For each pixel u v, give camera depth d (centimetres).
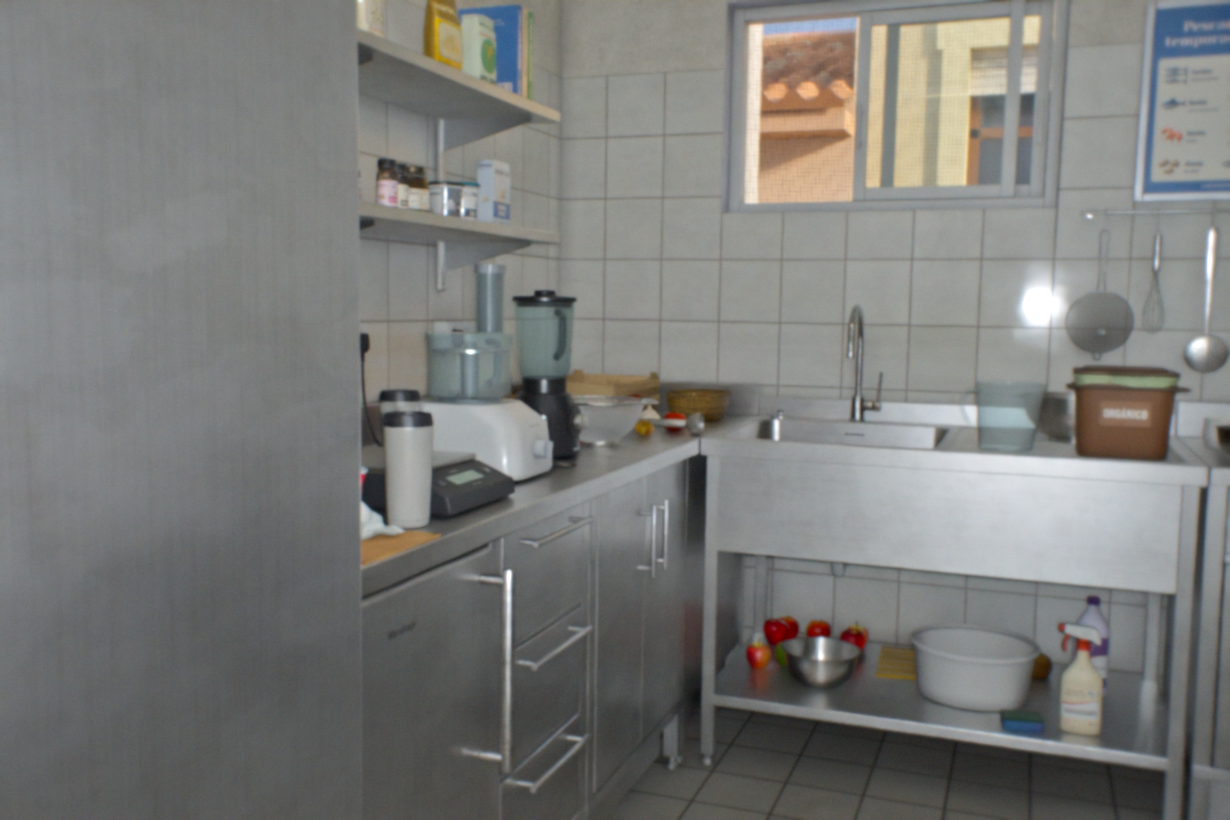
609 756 256.5
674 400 345.9
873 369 355.5
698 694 345.4
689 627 315.4
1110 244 329.6
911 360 351.3
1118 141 326.7
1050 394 324.4
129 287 92.8
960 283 344.5
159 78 95.0
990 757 322.8
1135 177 324.9
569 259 387.4
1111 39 325.2
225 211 103.2
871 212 351.7
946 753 324.9
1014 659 298.1
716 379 373.2
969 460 280.4
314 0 114.3
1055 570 276.4
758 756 320.0
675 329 376.5
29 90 83.1
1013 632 322.9
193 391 100.4
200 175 100.0
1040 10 341.6
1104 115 327.4
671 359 377.9
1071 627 286.8
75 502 88.7
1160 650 334.2
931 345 348.9
